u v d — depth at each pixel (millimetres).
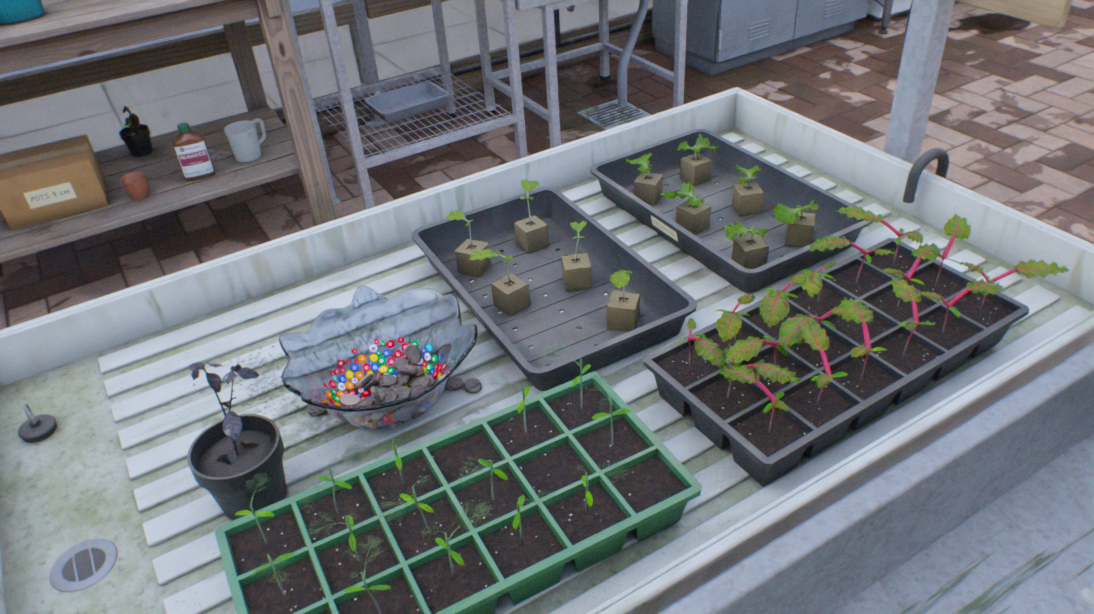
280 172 2558
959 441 582
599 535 754
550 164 1363
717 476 873
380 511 792
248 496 830
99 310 1089
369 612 714
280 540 781
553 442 852
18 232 2355
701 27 3502
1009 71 3432
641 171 1295
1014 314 969
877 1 3968
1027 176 2748
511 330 1088
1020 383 931
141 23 2128
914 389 940
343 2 3095
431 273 1209
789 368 930
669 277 1165
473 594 722
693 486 793
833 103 3283
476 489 816
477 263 1175
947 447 578
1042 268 948
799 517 798
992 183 2719
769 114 1454
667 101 3395
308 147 2513
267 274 1191
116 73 2796
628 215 1306
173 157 2696
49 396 1048
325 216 2656
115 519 881
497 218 1264
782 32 3609
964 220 1040
